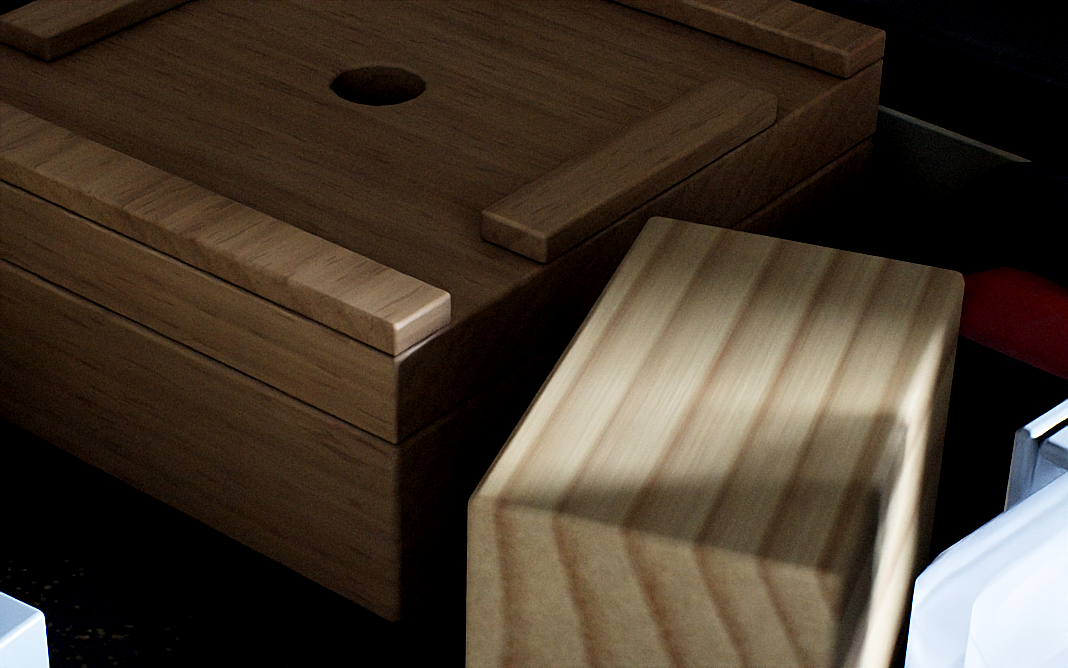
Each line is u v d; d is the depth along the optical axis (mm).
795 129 400
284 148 384
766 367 320
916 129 439
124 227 359
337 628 357
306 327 342
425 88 404
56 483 386
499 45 417
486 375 352
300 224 364
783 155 400
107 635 354
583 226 359
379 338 333
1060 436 261
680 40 420
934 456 347
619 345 324
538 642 301
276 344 348
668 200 376
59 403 387
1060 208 418
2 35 412
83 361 378
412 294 338
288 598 362
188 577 366
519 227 355
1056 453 260
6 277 382
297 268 343
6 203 374
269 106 396
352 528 354
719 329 328
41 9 414
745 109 388
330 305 337
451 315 343
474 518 295
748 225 399
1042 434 263
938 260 408
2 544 372
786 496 296
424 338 337
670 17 426
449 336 342
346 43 417
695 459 302
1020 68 499
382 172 378
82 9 414
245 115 393
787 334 327
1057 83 494
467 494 359
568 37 421
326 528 357
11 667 256
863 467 301
